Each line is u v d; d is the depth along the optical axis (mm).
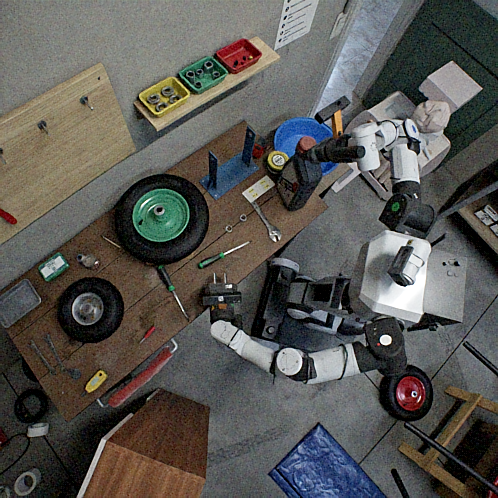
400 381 1924
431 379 2057
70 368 1109
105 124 876
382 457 1892
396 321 806
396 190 950
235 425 1876
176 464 907
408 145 961
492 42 1679
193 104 923
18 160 757
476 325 2197
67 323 1059
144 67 828
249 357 952
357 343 838
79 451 1750
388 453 1901
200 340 2001
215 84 938
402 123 910
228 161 1399
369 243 921
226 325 1000
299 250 2227
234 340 960
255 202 1356
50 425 1772
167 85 918
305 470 1824
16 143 715
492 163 2218
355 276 992
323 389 1982
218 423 1871
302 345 1883
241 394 1931
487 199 2158
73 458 1736
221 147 1425
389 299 827
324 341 1901
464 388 2060
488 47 1704
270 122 1712
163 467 879
